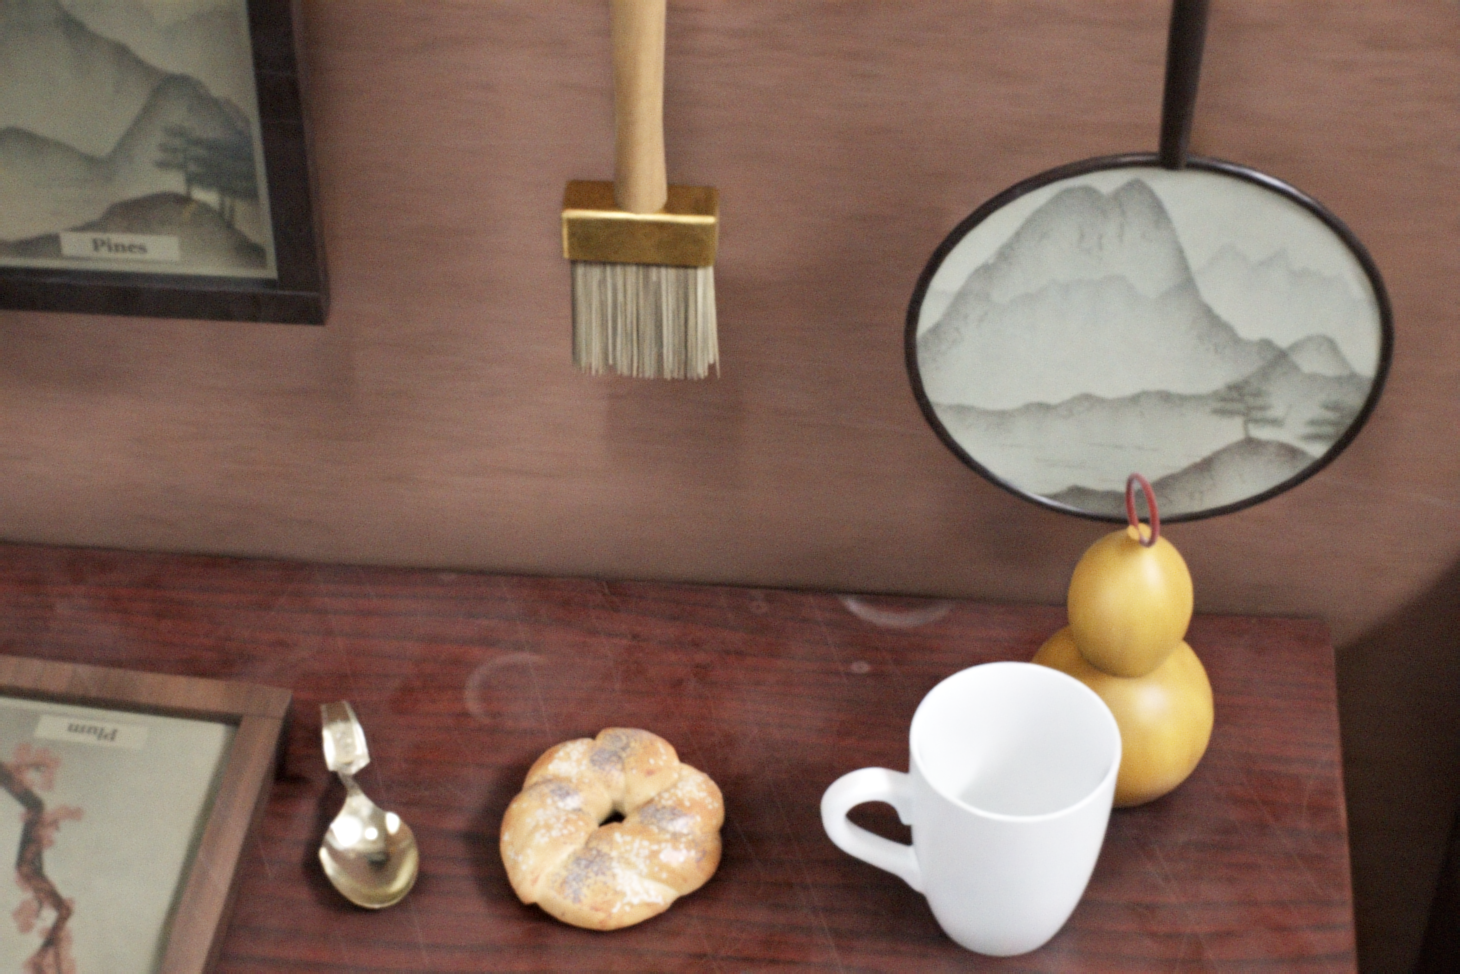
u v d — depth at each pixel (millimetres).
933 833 1209
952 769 1258
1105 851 1298
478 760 1330
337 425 1361
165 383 1351
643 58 1136
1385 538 1364
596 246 1196
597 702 1354
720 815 1289
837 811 1213
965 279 1214
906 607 1395
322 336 1326
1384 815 1489
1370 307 1209
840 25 1198
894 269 1279
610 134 1242
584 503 1383
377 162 1259
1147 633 1238
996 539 1381
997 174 1242
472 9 1204
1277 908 1278
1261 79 1201
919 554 1390
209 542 1416
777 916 1273
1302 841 1302
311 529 1406
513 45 1215
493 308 1309
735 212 1265
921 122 1227
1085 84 1209
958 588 1403
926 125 1228
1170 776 1280
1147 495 1210
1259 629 1387
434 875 1286
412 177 1264
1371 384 1236
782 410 1337
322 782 1320
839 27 1199
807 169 1247
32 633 1378
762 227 1269
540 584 1403
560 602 1395
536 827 1269
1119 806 1293
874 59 1208
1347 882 1288
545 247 1284
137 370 1346
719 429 1347
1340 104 1206
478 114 1239
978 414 1262
